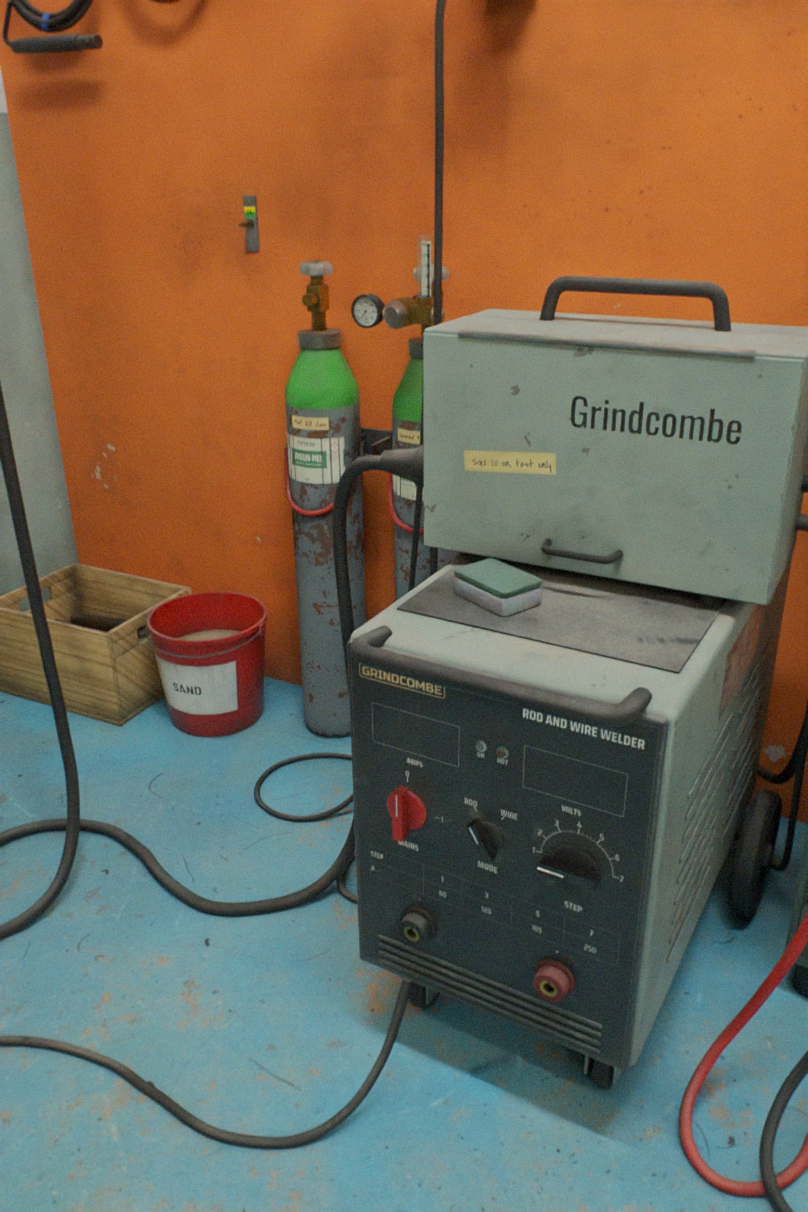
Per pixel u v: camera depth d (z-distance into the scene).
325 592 1.944
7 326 2.199
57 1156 1.220
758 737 1.560
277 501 2.130
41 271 2.217
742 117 1.441
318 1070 1.330
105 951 1.535
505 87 1.587
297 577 1.974
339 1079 1.316
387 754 1.157
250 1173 1.196
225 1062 1.344
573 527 1.203
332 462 1.838
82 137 2.027
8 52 2.039
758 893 1.571
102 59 1.935
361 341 1.885
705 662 1.061
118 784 1.946
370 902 1.266
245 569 2.248
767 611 1.369
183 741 2.086
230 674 2.036
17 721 2.170
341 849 1.754
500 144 1.624
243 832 1.802
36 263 2.216
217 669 2.017
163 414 2.197
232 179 1.892
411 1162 1.206
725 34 1.414
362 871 1.252
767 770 1.668
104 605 2.417
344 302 1.872
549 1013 1.175
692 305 1.570
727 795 1.383
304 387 1.790
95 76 1.958
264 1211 1.153
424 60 1.634
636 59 1.481
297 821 1.828
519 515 1.231
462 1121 1.257
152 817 1.846
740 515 1.102
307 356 1.791
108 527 2.418
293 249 1.884
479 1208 1.152
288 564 2.180
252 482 2.144
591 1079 1.311
